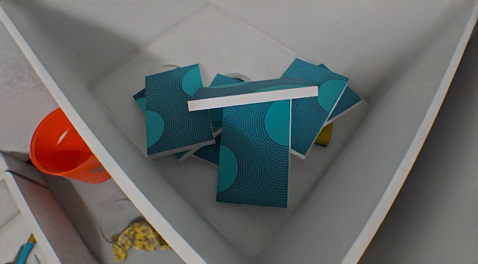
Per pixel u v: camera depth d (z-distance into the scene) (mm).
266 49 641
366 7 427
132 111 538
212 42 650
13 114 794
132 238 838
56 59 424
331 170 432
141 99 533
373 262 175
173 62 612
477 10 266
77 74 525
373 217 144
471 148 159
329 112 459
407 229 166
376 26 437
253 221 430
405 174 158
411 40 406
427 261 122
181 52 630
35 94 821
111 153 172
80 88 411
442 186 162
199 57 622
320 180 460
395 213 204
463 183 141
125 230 859
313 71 519
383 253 172
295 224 343
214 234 329
